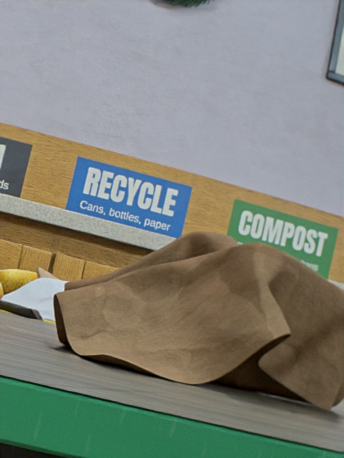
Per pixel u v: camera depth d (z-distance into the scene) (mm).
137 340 479
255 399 460
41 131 2310
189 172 2312
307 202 2354
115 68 2312
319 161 2351
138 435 293
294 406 478
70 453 292
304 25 2332
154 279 498
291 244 2334
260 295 448
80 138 2316
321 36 2336
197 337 466
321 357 490
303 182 2351
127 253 1791
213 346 457
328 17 2335
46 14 2296
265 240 2330
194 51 2320
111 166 2300
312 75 2340
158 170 2307
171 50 2317
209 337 461
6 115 2303
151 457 293
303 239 2335
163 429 293
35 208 1743
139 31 2311
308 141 2347
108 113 2316
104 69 2311
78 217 1748
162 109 2323
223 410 351
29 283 1018
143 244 1757
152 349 472
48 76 2304
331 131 2349
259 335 441
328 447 301
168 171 2309
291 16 2330
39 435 291
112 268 1770
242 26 2324
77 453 292
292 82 2338
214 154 2335
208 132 2332
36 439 291
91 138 2317
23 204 1741
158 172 2308
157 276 498
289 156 2346
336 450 301
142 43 2312
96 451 292
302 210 2332
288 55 2334
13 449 301
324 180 2354
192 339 468
